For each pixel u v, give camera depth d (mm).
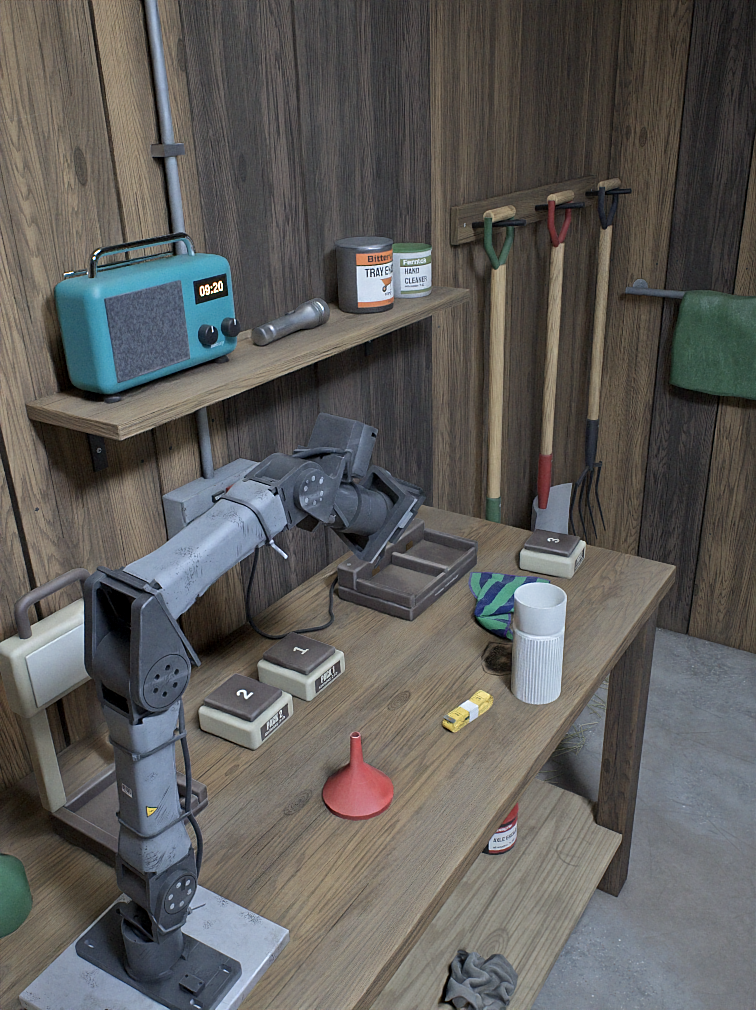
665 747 2639
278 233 1536
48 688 1122
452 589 1768
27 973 1018
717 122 2518
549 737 1358
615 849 2047
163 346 1203
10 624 1241
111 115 1203
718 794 2458
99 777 1256
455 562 1773
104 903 1103
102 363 1135
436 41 1813
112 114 1204
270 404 1614
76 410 1148
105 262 1244
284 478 940
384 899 1095
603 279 2605
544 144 2318
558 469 2898
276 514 937
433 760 1319
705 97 2512
